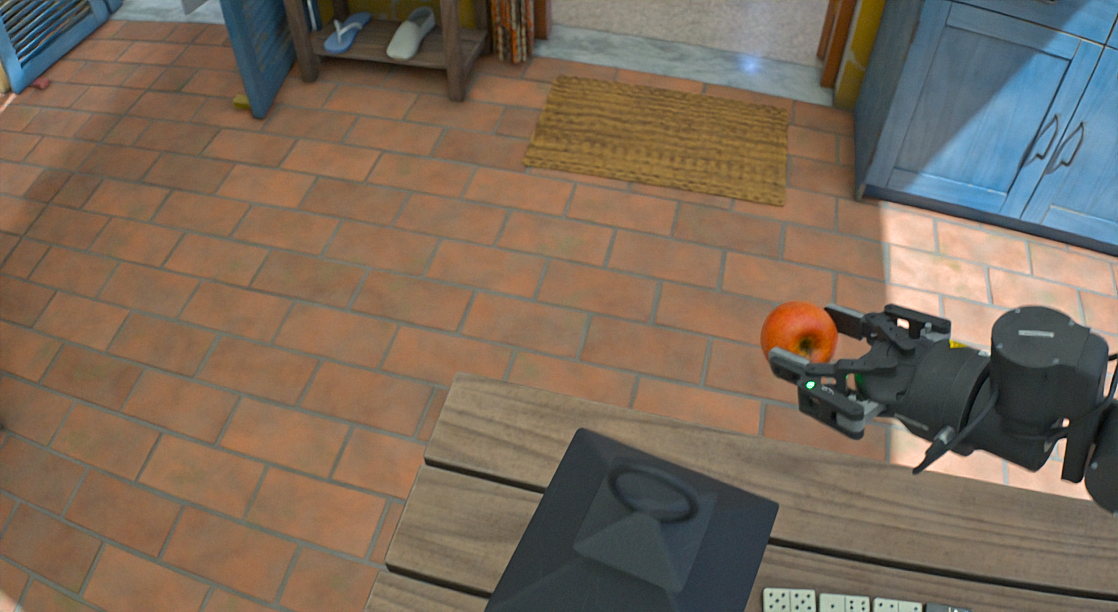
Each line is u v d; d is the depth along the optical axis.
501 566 0.711
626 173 2.127
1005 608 0.674
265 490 1.548
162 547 1.463
